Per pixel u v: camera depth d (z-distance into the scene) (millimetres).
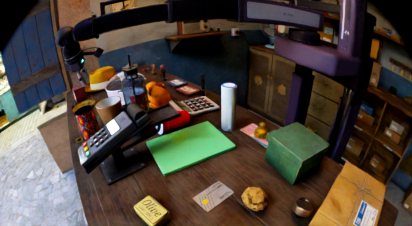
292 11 549
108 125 511
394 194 1362
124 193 499
